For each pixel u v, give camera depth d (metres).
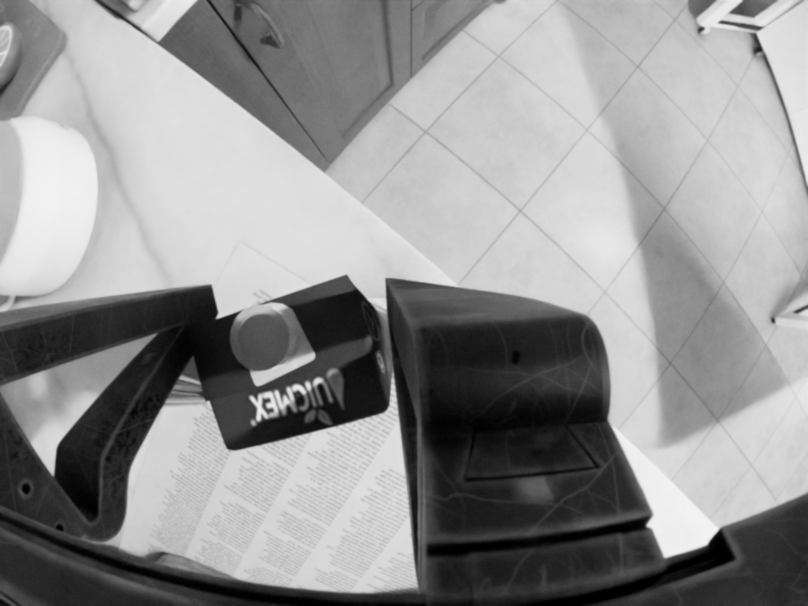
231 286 0.257
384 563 0.270
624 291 1.145
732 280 1.134
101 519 0.063
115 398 0.080
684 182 1.115
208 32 0.354
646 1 1.065
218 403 0.097
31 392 0.268
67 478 0.066
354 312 0.096
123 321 0.076
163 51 0.246
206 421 0.264
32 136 0.187
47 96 0.249
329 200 0.253
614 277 1.142
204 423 0.264
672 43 1.076
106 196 0.255
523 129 1.117
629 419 1.173
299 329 0.096
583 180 1.124
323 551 0.270
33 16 0.233
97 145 0.252
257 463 0.265
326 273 0.256
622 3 1.070
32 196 0.187
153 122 0.250
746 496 1.192
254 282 0.256
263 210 0.254
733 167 1.104
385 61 0.814
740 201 1.113
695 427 1.172
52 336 0.056
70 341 0.061
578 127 1.112
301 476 0.265
